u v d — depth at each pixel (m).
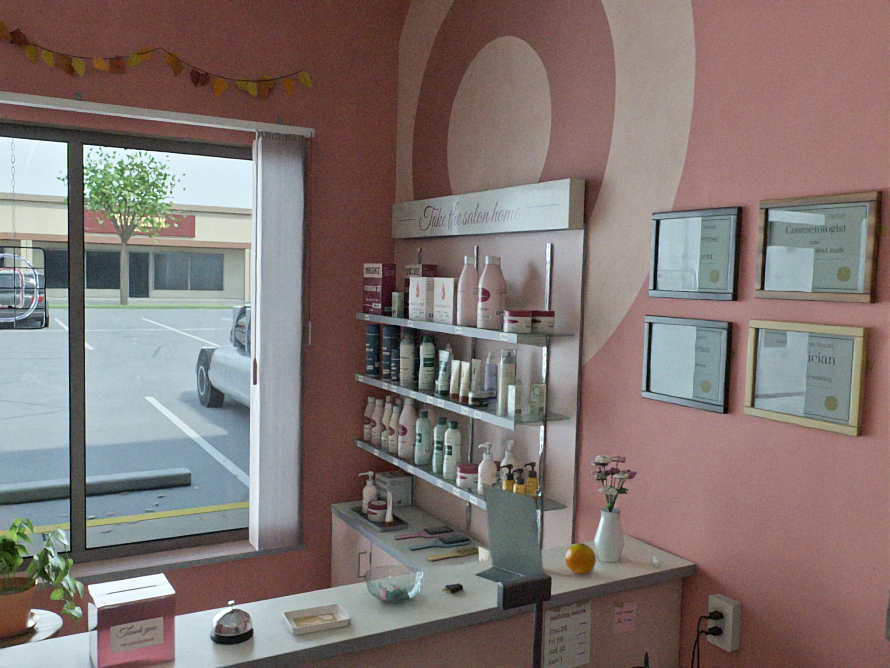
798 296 1.789
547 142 2.613
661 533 2.191
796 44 1.806
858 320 1.685
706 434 2.048
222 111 3.190
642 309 2.243
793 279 1.811
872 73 1.652
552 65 2.585
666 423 2.169
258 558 3.407
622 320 2.314
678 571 2.047
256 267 3.189
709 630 1.962
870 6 1.654
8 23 2.804
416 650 1.724
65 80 2.906
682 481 2.121
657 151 2.185
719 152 2.000
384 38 3.509
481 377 2.954
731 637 1.947
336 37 3.400
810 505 1.790
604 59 2.367
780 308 1.851
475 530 3.005
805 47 1.786
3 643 2.467
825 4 1.742
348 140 3.462
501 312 2.695
